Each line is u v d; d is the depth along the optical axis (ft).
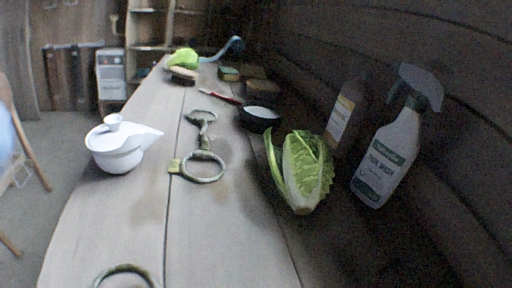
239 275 0.697
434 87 0.763
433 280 0.726
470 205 0.799
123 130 0.932
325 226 0.964
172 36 6.176
